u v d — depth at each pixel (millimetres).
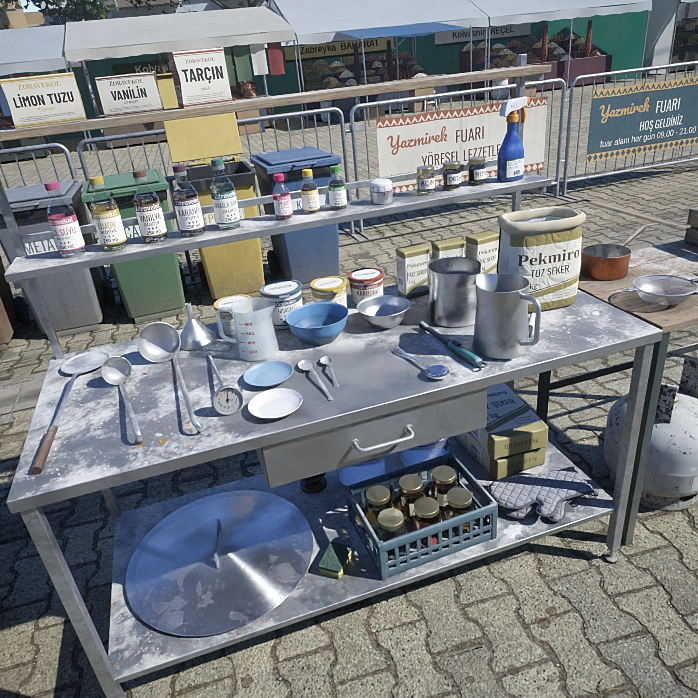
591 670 1498
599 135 5653
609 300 1656
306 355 1485
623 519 1715
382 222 5593
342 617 1709
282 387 1351
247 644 1660
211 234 1482
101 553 2035
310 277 4140
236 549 1639
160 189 3528
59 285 3648
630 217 4975
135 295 3797
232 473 2363
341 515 1777
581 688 1460
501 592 1734
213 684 1562
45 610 1837
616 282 1768
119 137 4383
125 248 1440
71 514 2235
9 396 3149
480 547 1613
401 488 1671
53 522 2201
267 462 1232
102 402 1368
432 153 5207
